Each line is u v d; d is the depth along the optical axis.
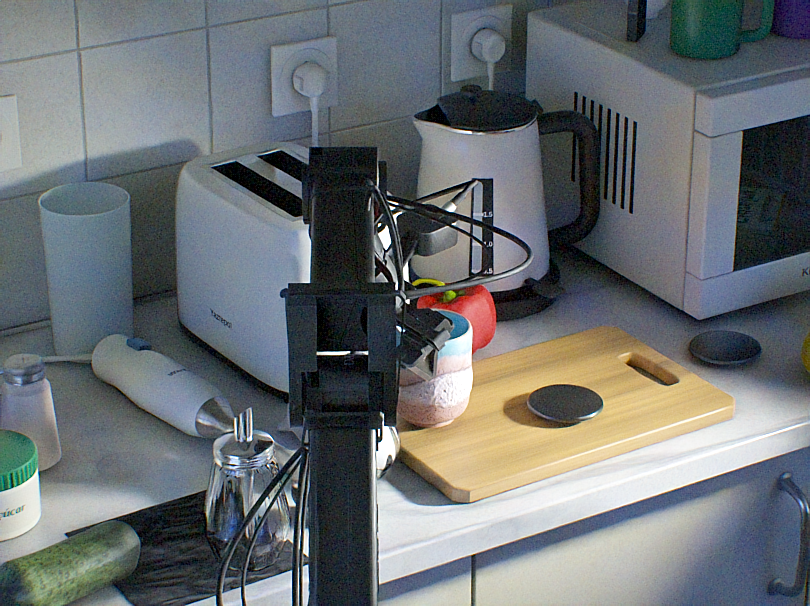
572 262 2.508
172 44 2.320
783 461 2.215
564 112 2.364
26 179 2.288
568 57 2.437
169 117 2.351
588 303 2.405
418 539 1.947
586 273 2.479
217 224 2.195
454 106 2.340
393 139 2.518
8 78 2.234
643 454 2.091
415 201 2.047
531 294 2.380
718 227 2.295
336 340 1.706
